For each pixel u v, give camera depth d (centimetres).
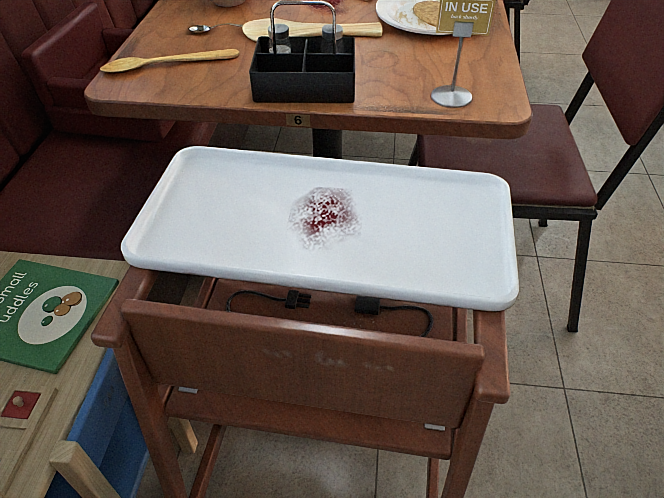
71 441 72.7
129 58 99.1
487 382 56.8
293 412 77.4
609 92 117.5
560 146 130.8
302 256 68.8
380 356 59.6
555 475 121.3
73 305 91.0
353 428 75.7
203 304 90.6
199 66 99.1
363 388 65.1
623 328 148.9
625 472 121.7
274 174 80.4
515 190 119.5
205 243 70.5
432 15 110.0
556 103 229.3
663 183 192.0
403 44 104.6
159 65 99.4
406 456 124.5
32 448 75.1
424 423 76.1
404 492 119.0
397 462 123.6
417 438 74.6
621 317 151.5
